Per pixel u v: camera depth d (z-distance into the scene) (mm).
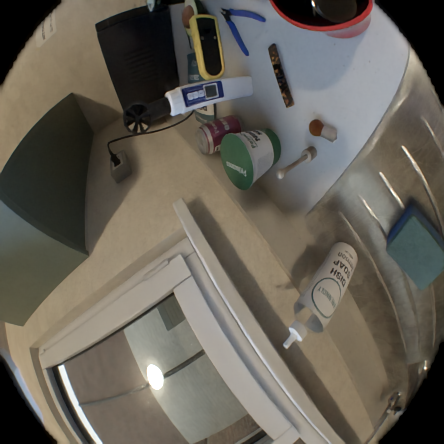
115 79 262
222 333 253
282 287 262
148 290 288
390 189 82
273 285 265
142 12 142
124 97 326
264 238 292
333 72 84
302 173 216
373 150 89
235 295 205
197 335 250
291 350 204
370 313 147
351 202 147
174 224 327
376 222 114
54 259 190
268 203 331
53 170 205
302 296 164
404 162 54
